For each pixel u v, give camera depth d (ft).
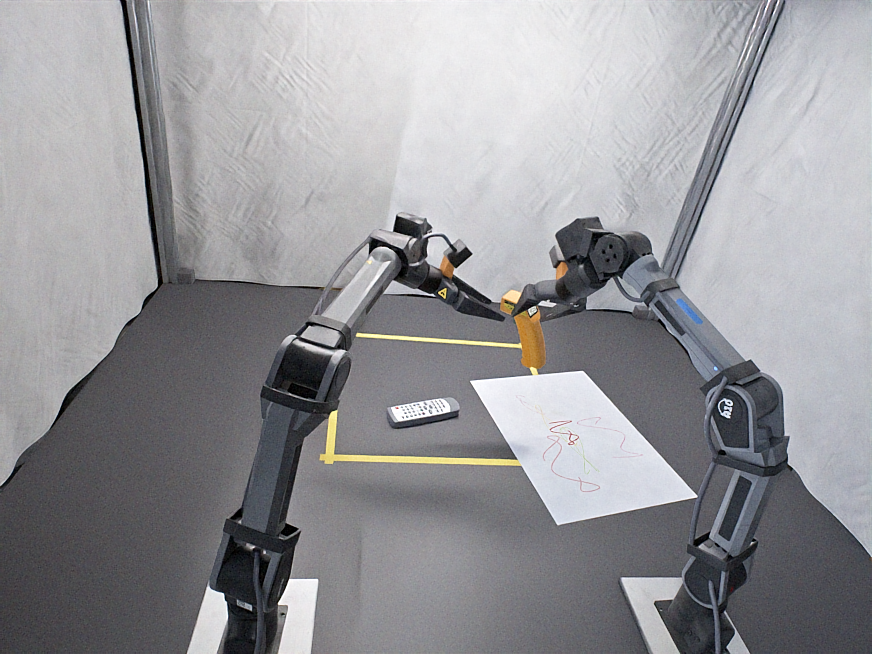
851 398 3.738
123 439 3.479
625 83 4.929
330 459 3.576
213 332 4.657
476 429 4.045
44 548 2.783
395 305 5.537
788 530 3.618
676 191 5.530
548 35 4.674
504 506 3.441
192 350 4.394
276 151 4.897
